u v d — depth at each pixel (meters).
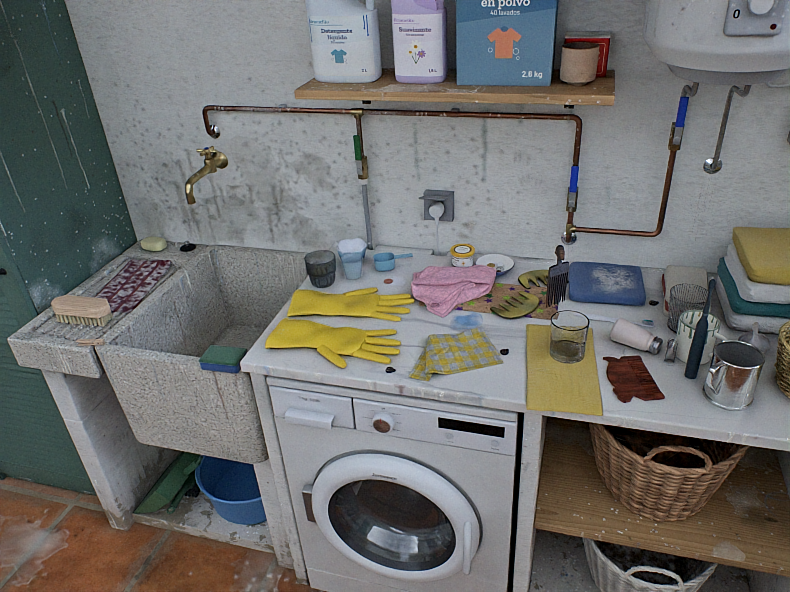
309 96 1.529
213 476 2.274
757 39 1.115
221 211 2.080
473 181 1.784
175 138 1.982
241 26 1.734
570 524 1.584
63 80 1.862
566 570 1.940
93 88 1.969
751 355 1.281
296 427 1.587
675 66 1.272
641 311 1.586
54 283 1.905
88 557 2.121
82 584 2.036
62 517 2.272
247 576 2.029
